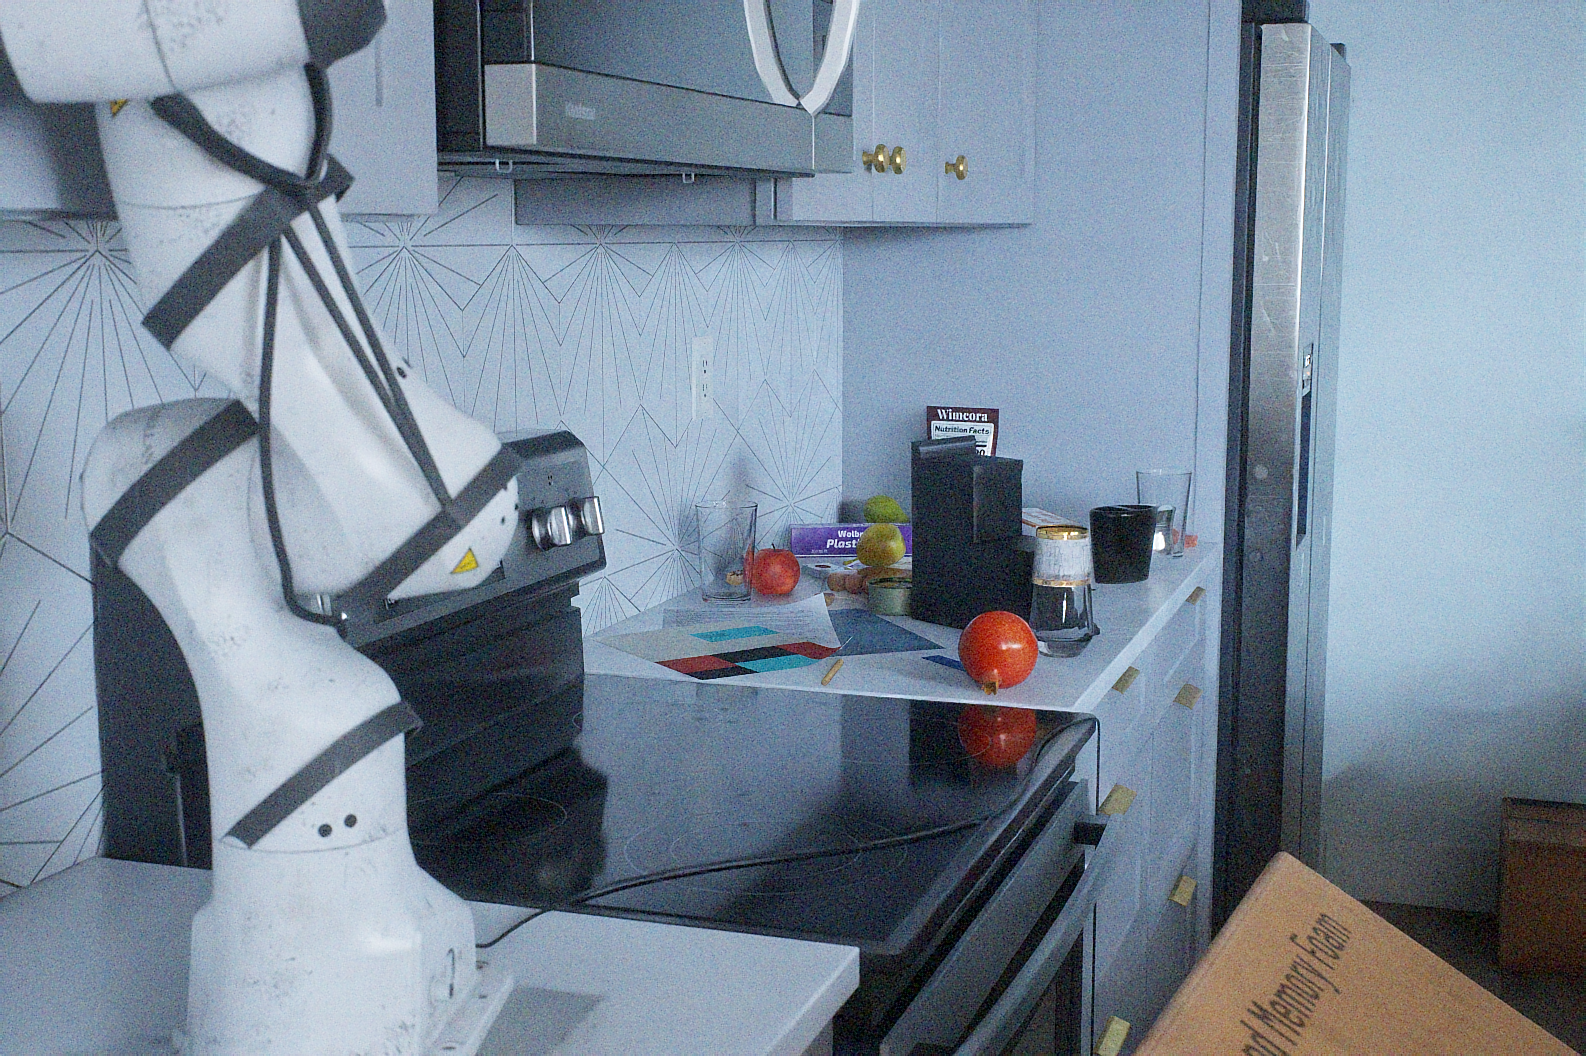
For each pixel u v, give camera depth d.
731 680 2.285
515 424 2.313
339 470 1.084
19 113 1.047
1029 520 2.984
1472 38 4.065
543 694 2.224
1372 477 4.242
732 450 2.982
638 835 1.701
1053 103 3.293
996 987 1.784
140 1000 1.339
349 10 0.923
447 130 1.462
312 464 1.081
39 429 1.556
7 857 1.547
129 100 1.003
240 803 1.139
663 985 1.365
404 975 1.166
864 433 3.473
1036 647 2.224
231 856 1.149
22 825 1.561
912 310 3.416
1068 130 3.291
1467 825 4.276
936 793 1.829
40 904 1.528
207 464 1.116
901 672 2.328
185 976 1.381
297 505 1.099
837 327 3.431
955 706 2.163
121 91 0.930
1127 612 2.695
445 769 1.908
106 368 1.628
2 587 1.526
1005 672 2.208
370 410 1.088
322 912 1.144
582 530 2.210
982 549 2.529
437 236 2.123
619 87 1.573
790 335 3.203
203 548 1.124
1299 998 1.306
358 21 0.930
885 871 1.607
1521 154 4.065
